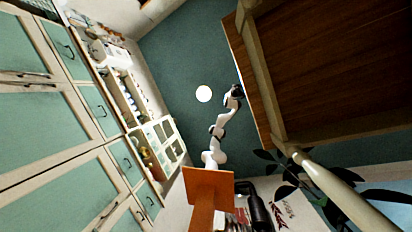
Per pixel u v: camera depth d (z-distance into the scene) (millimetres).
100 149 767
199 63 2044
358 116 392
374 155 1676
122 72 1649
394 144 1568
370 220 158
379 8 307
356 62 354
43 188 513
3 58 495
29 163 474
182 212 1916
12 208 432
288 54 400
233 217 1567
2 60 491
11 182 421
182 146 2097
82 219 591
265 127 497
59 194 550
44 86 585
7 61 503
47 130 551
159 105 2338
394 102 354
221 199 635
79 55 790
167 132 2151
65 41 737
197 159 2695
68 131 620
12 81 501
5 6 542
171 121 2028
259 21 397
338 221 374
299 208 1592
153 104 2166
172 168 1631
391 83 343
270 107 399
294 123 459
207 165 807
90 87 790
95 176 700
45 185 521
